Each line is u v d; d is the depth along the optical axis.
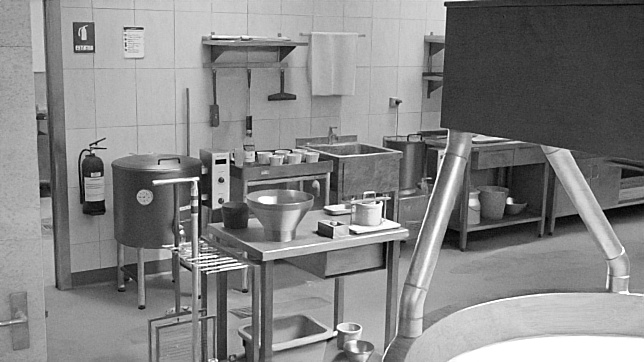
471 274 5.942
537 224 7.563
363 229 3.618
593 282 5.819
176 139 5.636
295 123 6.169
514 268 6.121
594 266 6.224
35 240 2.080
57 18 5.033
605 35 1.950
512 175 7.518
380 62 6.525
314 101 6.231
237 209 3.630
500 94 2.265
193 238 3.393
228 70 5.769
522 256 6.458
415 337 2.396
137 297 5.266
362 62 6.424
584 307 2.881
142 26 5.349
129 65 5.351
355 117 6.481
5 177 2.010
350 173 5.772
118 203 5.014
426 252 2.400
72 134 5.218
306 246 3.407
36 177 2.053
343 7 6.229
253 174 5.266
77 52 5.140
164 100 5.534
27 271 2.082
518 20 2.184
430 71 6.820
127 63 5.341
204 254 3.467
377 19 6.432
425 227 2.425
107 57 5.258
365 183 5.866
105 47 5.239
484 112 2.325
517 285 5.707
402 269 6.027
